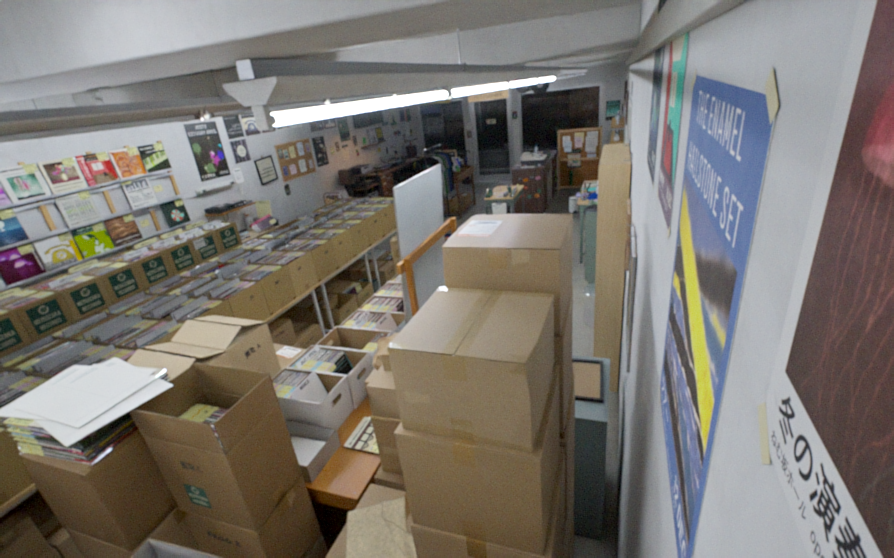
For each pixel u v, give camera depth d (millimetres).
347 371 2265
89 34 769
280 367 2194
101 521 1397
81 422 1303
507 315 986
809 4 227
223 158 6121
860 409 162
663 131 932
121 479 1385
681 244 609
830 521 179
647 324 1119
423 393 935
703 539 403
